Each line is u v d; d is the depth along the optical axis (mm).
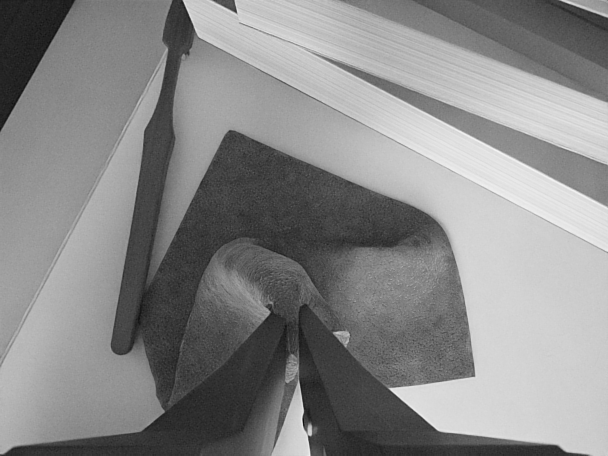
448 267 193
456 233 198
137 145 198
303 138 200
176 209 195
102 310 189
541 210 146
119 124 383
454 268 194
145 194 184
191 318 180
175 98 200
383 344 190
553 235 199
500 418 190
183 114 200
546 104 105
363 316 189
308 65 132
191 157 198
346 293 185
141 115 199
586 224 139
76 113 319
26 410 184
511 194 146
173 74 188
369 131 202
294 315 111
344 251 182
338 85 134
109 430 184
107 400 185
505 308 195
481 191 200
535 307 195
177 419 70
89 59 306
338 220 195
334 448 72
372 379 83
